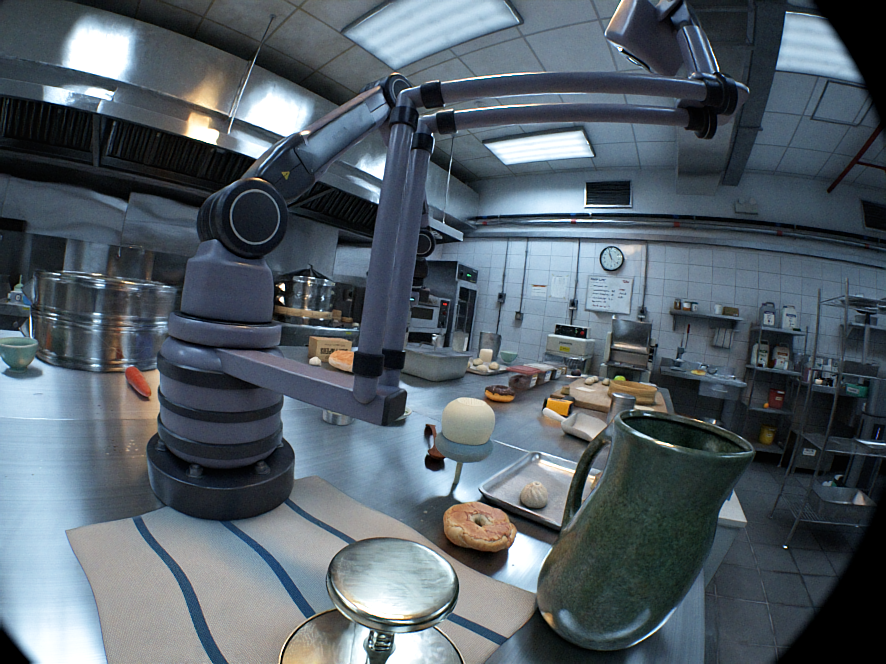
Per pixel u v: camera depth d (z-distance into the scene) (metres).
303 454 0.510
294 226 3.384
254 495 0.316
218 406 0.309
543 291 4.187
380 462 0.529
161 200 2.331
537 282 4.253
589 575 0.172
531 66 2.194
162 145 2.046
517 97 2.682
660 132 2.479
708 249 2.785
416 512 0.391
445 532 0.329
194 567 0.211
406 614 0.099
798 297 1.985
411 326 3.720
